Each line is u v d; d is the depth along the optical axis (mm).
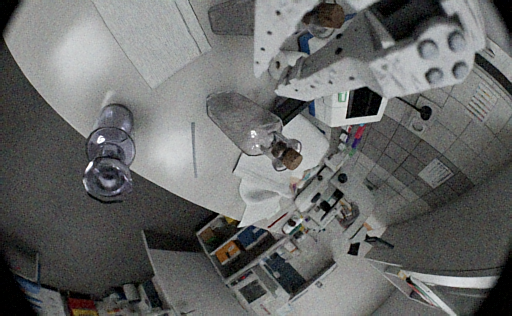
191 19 132
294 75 72
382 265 721
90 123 119
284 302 1440
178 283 1160
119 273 1482
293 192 515
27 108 257
